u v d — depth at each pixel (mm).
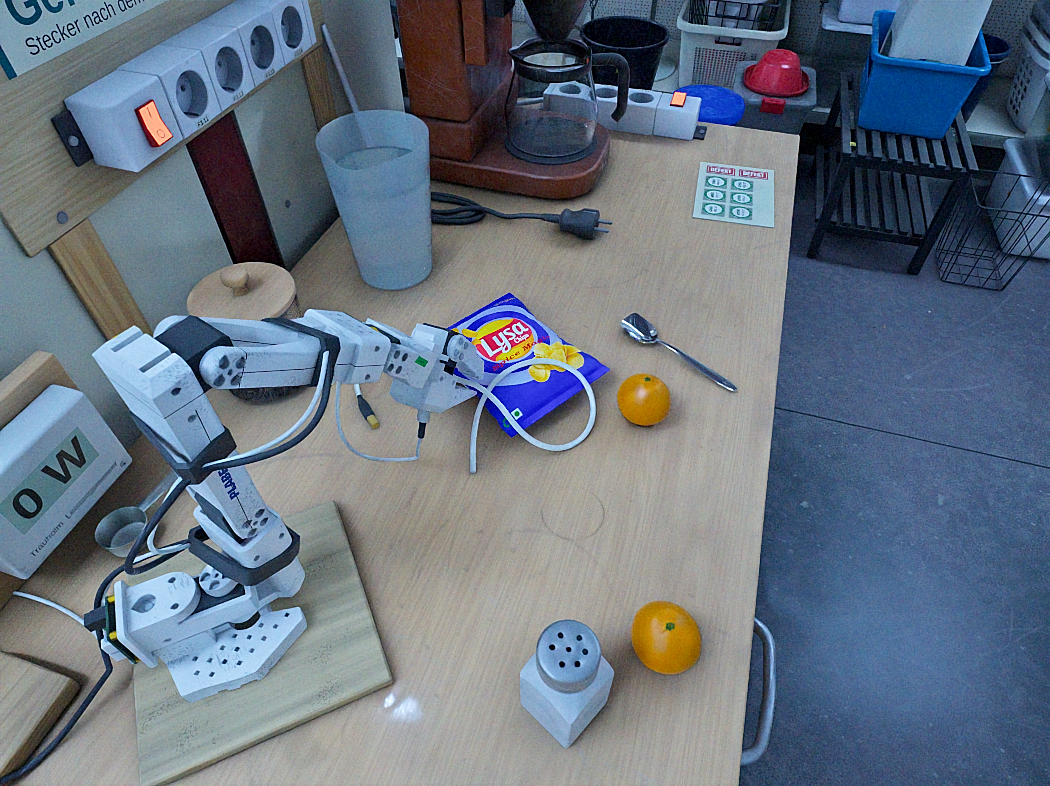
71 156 541
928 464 1677
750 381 686
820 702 1296
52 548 518
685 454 624
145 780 434
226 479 379
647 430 643
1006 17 2714
